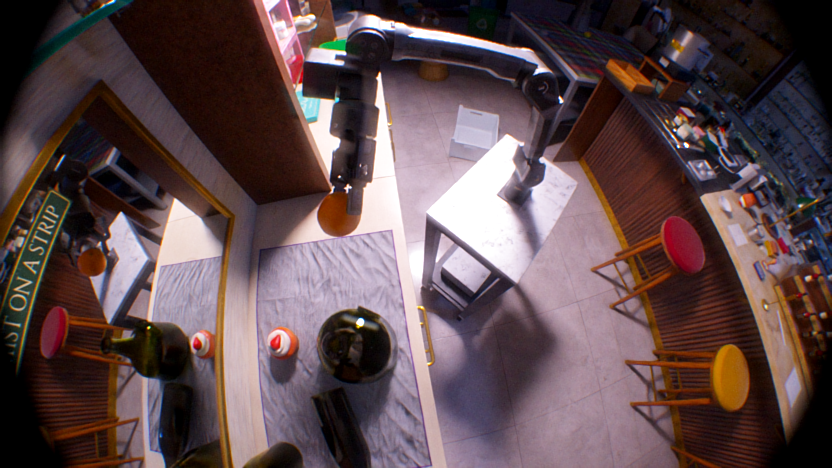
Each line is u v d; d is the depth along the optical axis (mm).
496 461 1013
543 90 348
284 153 549
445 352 1300
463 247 687
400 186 1773
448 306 1415
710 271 859
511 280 614
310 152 568
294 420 449
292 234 659
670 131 854
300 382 492
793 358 351
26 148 94
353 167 342
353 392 489
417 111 2146
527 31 1749
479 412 1147
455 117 2115
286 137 508
